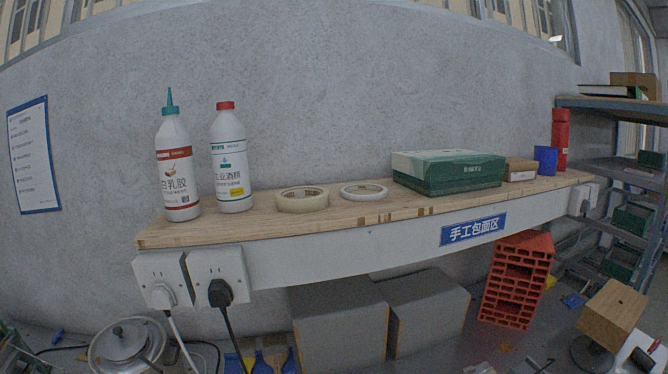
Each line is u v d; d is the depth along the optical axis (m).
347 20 0.578
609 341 0.323
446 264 0.834
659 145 1.711
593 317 0.387
